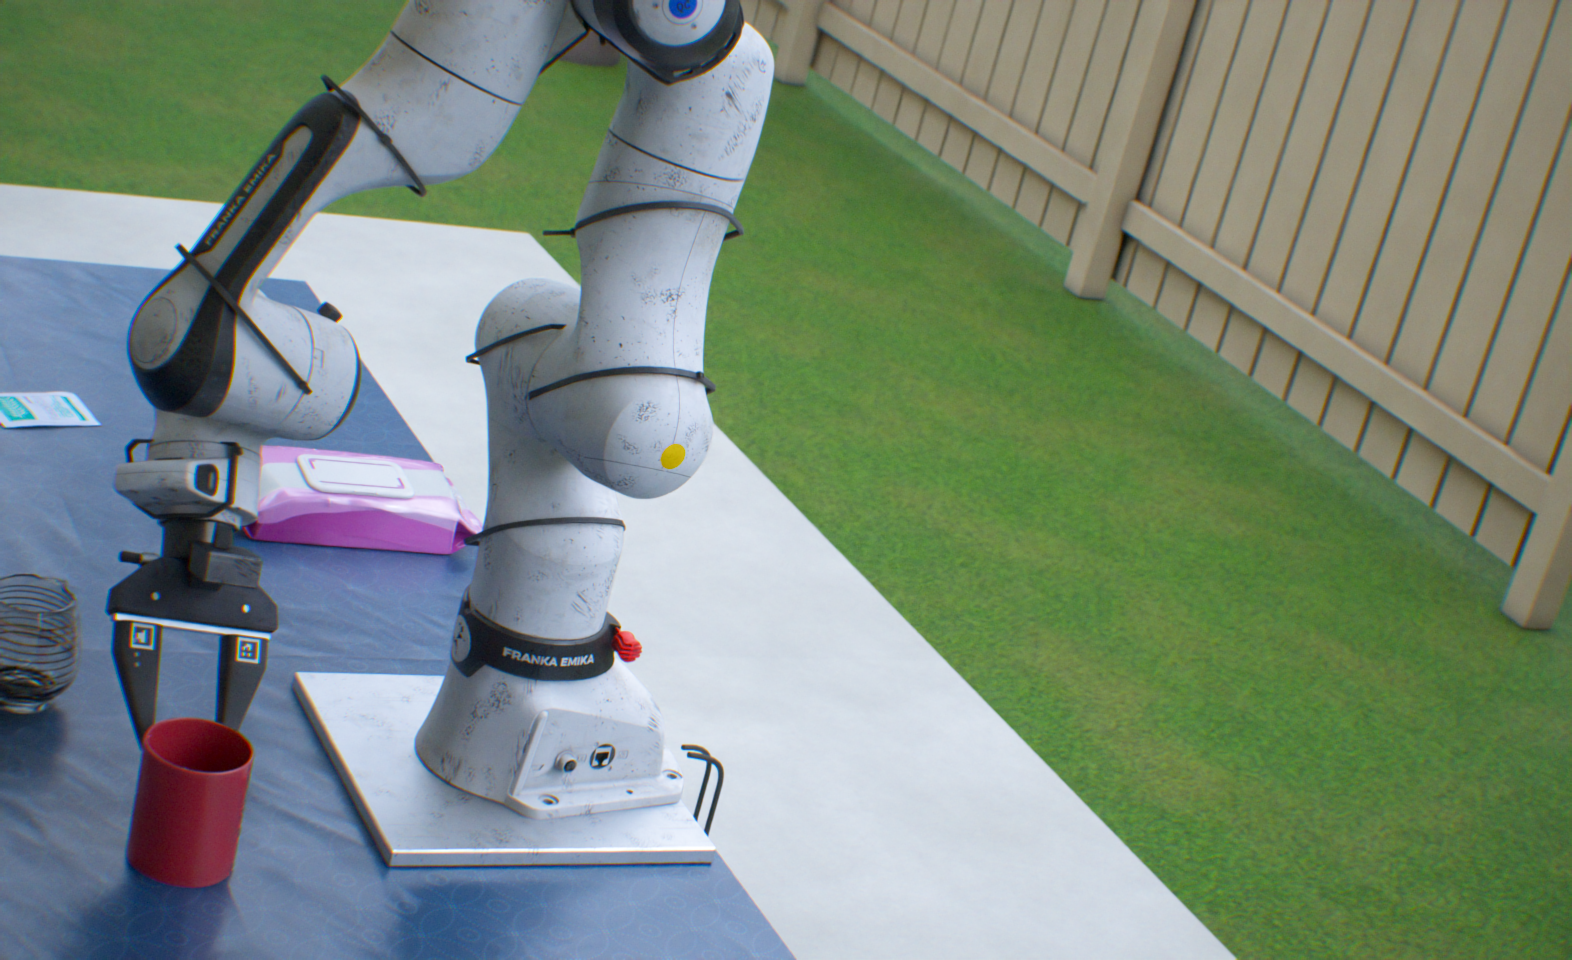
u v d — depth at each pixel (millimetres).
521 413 1988
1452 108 6227
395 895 1910
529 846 1999
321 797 2012
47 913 1762
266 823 1954
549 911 1948
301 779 2029
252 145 6701
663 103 1884
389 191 6627
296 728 2102
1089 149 7555
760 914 2025
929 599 5067
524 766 2037
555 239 6606
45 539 2292
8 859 1810
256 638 1924
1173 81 7215
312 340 1867
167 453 1902
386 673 2233
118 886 1819
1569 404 5850
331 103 1799
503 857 1986
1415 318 6319
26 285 2855
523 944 1896
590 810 2071
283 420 1870
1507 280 6043
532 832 2020
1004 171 7938
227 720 1904
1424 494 6265
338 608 2324
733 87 1886
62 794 1910
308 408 1872
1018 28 7904
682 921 1985
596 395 1903
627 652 2068
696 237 1919
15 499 2350
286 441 2642
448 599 2401
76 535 2316
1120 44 7441
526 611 2008
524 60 1822
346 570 2400
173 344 1790
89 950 1736
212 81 7175
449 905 1918
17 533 2287
